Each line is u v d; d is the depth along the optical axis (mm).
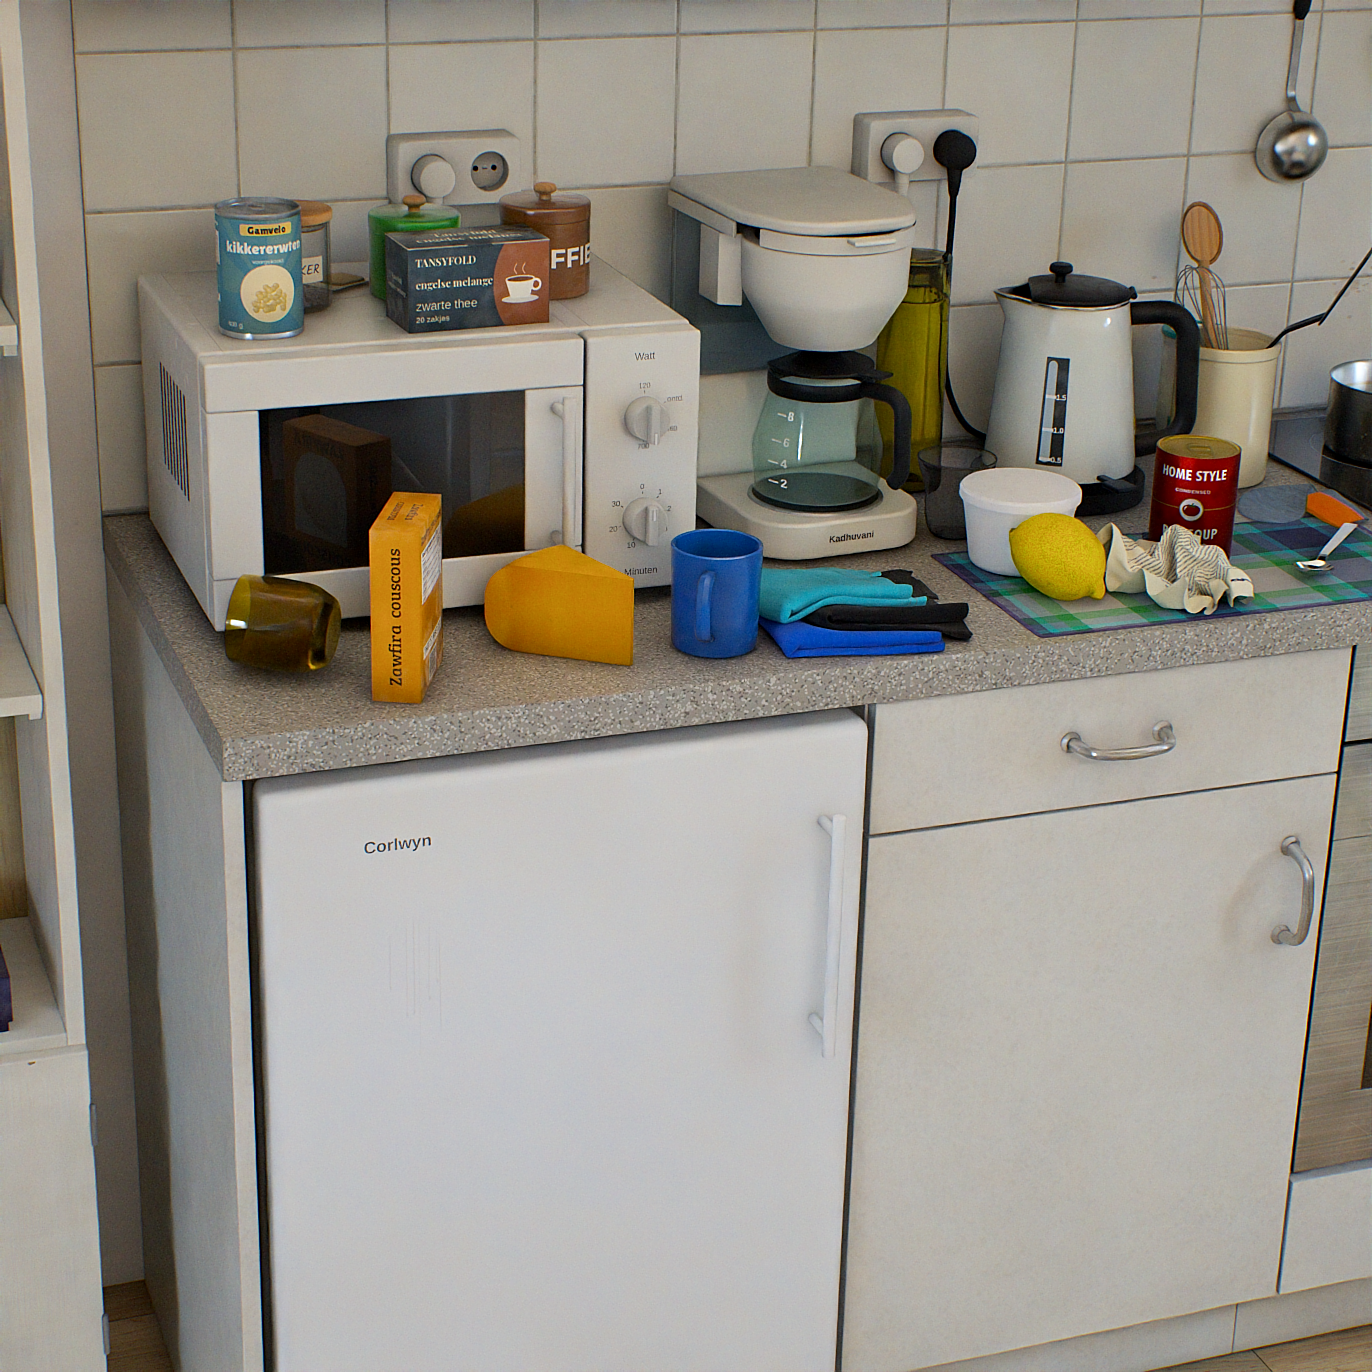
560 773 2371
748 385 2773
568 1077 2485
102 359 2708
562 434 2482
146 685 2616
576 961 2444
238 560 2418
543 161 2793
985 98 2939
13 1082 2636
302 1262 2457
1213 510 2678
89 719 2845
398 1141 2447
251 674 2384
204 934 2451
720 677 2404
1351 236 3160
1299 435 3108
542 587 2419
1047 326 2796
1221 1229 2855
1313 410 3222
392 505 2339
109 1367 2955
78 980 2643
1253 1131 2823
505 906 2399
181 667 2406
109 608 2795
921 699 2496
